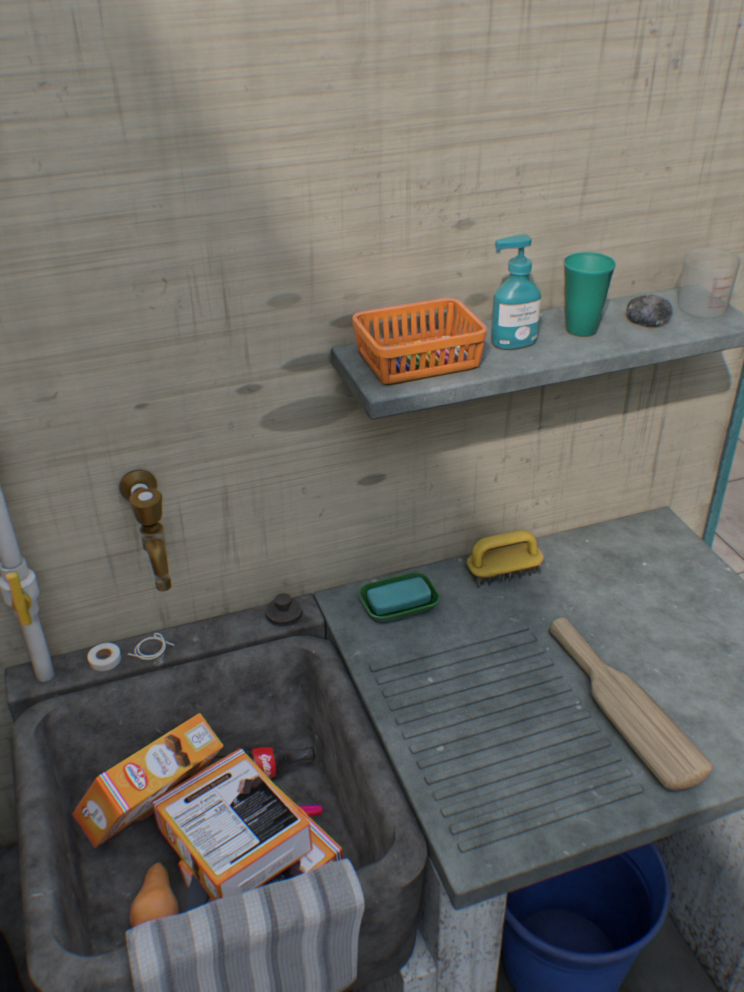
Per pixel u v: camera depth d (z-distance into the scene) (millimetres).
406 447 1549
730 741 1380
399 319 1415
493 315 1372
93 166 1153
